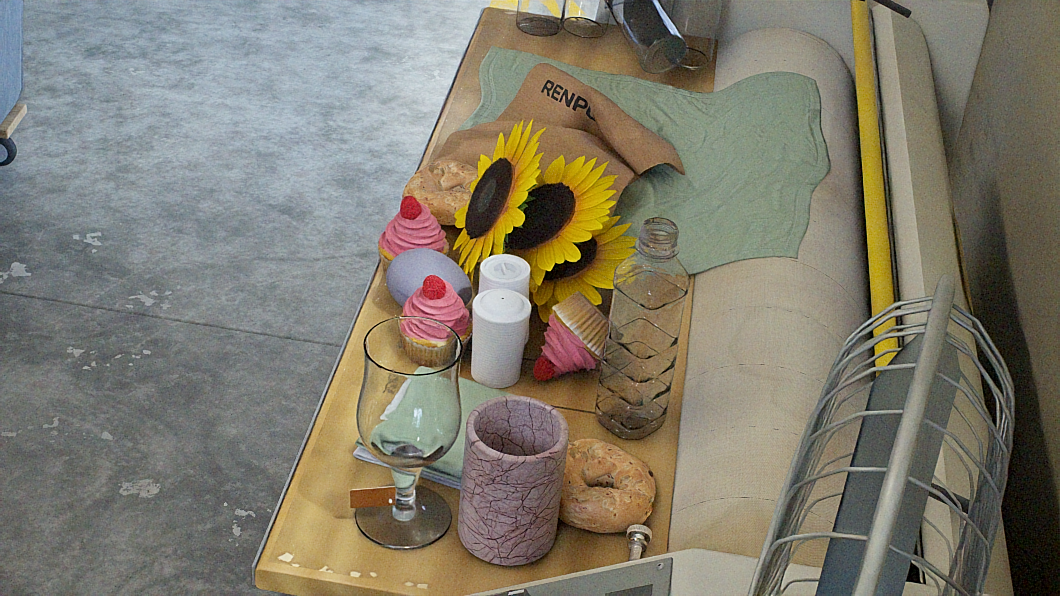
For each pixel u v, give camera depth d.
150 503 2.531
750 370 1.347
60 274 3.029
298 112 3.641
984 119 2.207
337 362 1.365
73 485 2.548
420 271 1.397
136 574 2.399
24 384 2.747
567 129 1.640
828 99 1.802
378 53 3.927
